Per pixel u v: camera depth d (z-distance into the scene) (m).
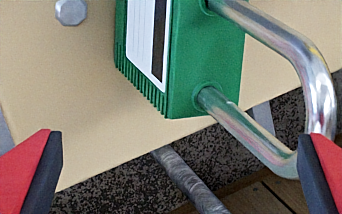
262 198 1.202
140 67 0.212
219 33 0.191
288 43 0.153
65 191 1.157
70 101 0.233
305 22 0.255
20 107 0.227
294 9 0.251
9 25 0.216
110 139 0.243
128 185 1.197
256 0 0.244
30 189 0.115
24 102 0.227
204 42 0.190
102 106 0.238
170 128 0.251
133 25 0.214
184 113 0.196
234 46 0.194
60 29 0.223
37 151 0.125
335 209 0.111
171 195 1.237
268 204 1.187
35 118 0.231
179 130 0.252
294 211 1.159
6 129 1.043
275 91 0.261
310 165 0.124
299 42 0.152
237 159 1.260
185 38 0.188
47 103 0.230
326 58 0.264
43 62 0.225
